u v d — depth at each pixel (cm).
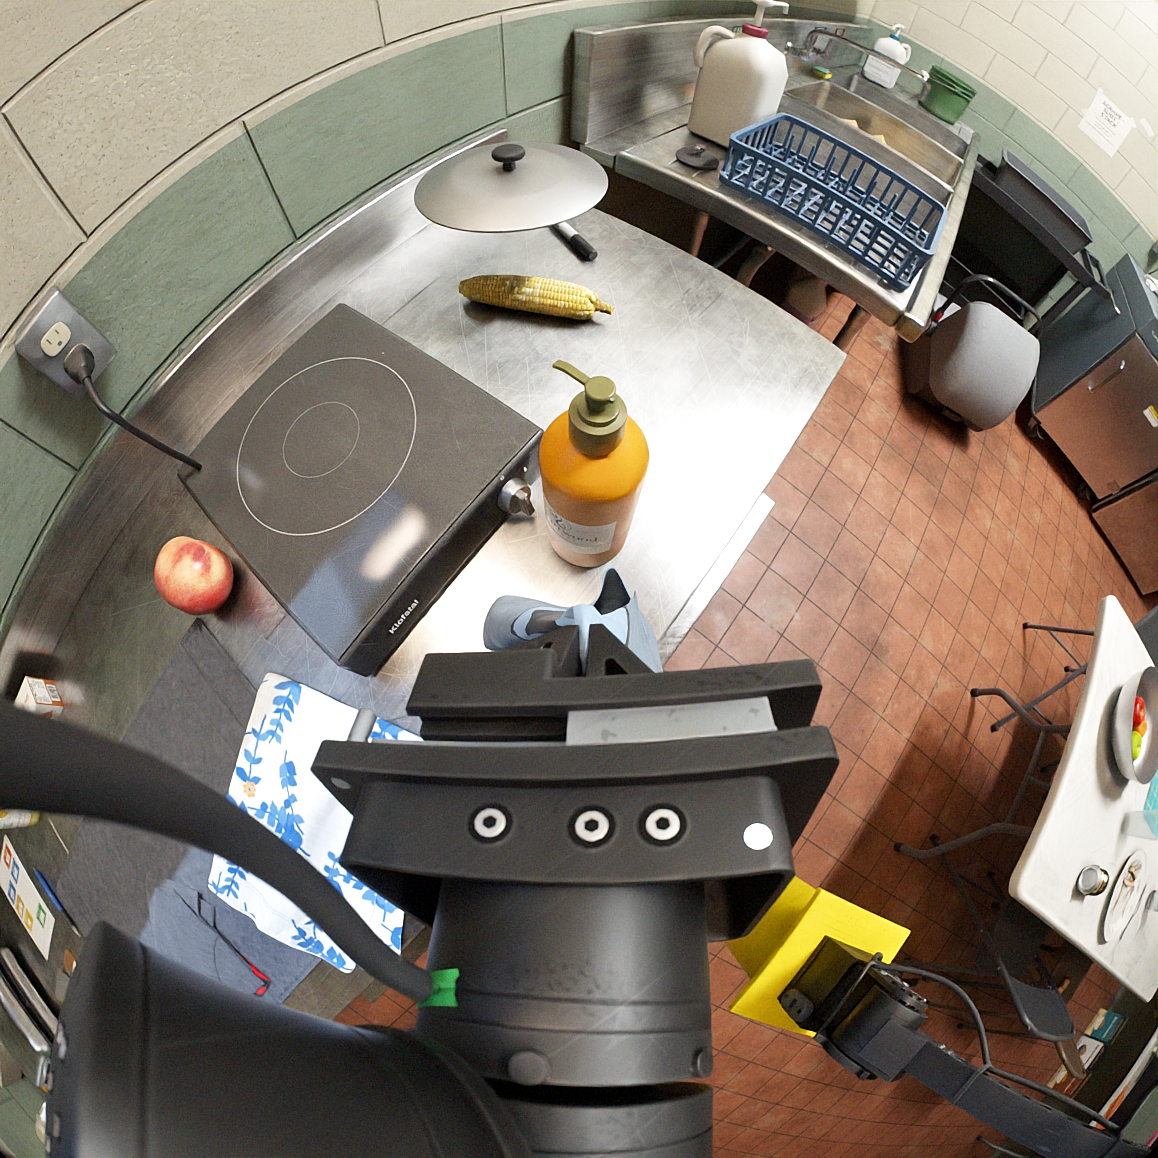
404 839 7.6
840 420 160.4
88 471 38.9
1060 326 147.2
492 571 47.7
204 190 31.0
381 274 58.3
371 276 58.2
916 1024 21.7
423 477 43.1
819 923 40.4
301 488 42.5
